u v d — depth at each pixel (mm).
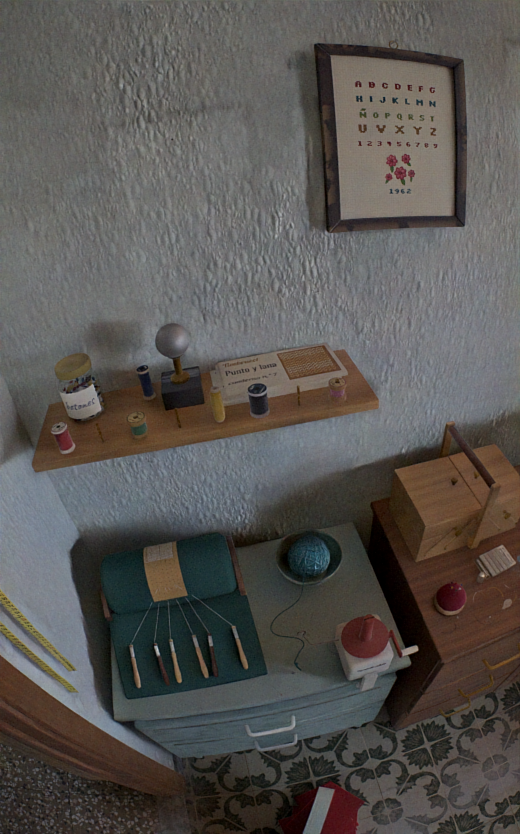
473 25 492
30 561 702
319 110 577
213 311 755
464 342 890
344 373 745
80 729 627
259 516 1074
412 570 920
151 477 941
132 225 640
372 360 874
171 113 548
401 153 628
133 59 482
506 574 868
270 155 615
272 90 551
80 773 1022
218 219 663
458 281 802
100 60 470
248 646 839
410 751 1158
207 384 788
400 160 635
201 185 625
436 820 921
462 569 900
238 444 932
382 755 1165
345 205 671
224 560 873
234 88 541
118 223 633
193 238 674
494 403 1014
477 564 898
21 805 973
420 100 573
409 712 992
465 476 948
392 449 1030
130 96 518
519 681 1275
